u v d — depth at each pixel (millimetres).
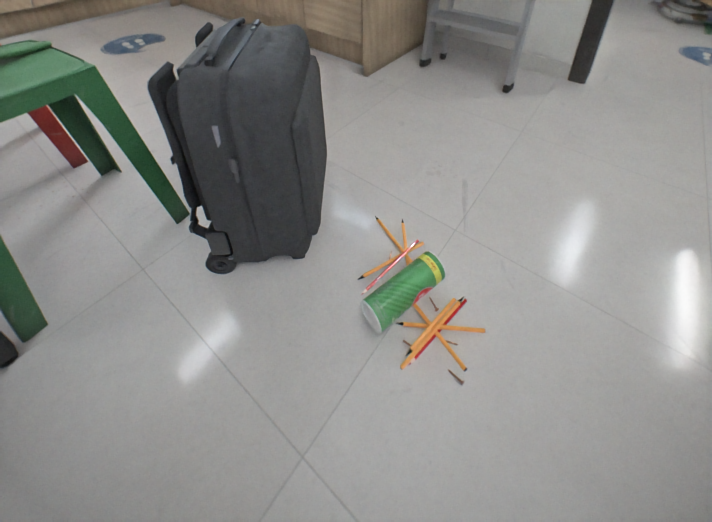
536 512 505
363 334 701
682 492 522
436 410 601
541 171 1098
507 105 1420
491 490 523
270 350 676
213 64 631
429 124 1306
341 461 547
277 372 646
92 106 713
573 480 532
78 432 574
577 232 908
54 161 1121
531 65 1676
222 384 630
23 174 1071
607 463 548
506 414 597
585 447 563
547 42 1599
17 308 664
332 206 975
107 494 516
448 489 523
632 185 1051
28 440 565
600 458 552
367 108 1394
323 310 739
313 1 1616
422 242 847
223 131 615
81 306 742
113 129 753
